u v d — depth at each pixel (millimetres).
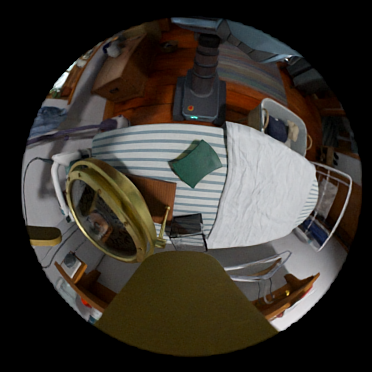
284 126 367
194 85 497
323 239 222
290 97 606
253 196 246
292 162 204
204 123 912
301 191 239
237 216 268
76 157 176
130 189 114
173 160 219
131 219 108
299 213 275
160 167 225
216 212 266
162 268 83
